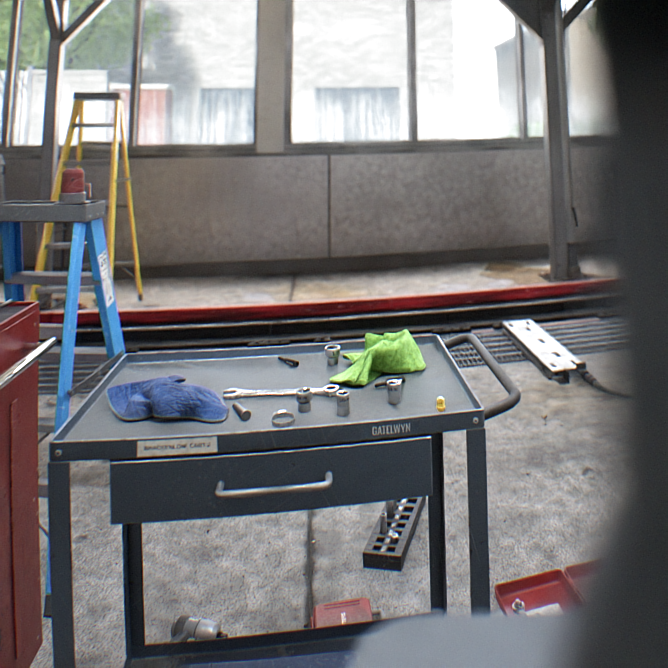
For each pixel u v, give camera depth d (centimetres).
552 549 186.3
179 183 607.9
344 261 620.3
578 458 243.7
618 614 6.5
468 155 669.8
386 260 628.4
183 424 106.1
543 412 288.4
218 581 171.9
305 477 99.8
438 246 646.0
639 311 6.8
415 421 105.0
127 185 493.4
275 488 95.3
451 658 22.5
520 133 691.7
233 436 99.0
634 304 6.8
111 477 94.0
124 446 95.4
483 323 424.5
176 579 171.9
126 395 113.5
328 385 121.8
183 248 597.5
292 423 106.8
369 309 457.9
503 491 221.7
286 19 658.8
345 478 100.9
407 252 638.8
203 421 107.0
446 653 22.7
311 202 629.5
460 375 124.6
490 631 23.9
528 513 206.9
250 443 99.3
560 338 396.0
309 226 624.7
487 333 415.8
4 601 114.9
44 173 491.3
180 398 108.2
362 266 622.7
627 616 6.4
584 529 196.0
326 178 636.7
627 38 7.2
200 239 602.1
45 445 251.9
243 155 624.7
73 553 181.0
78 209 202.4
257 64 644.4
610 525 6.9
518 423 277.8
